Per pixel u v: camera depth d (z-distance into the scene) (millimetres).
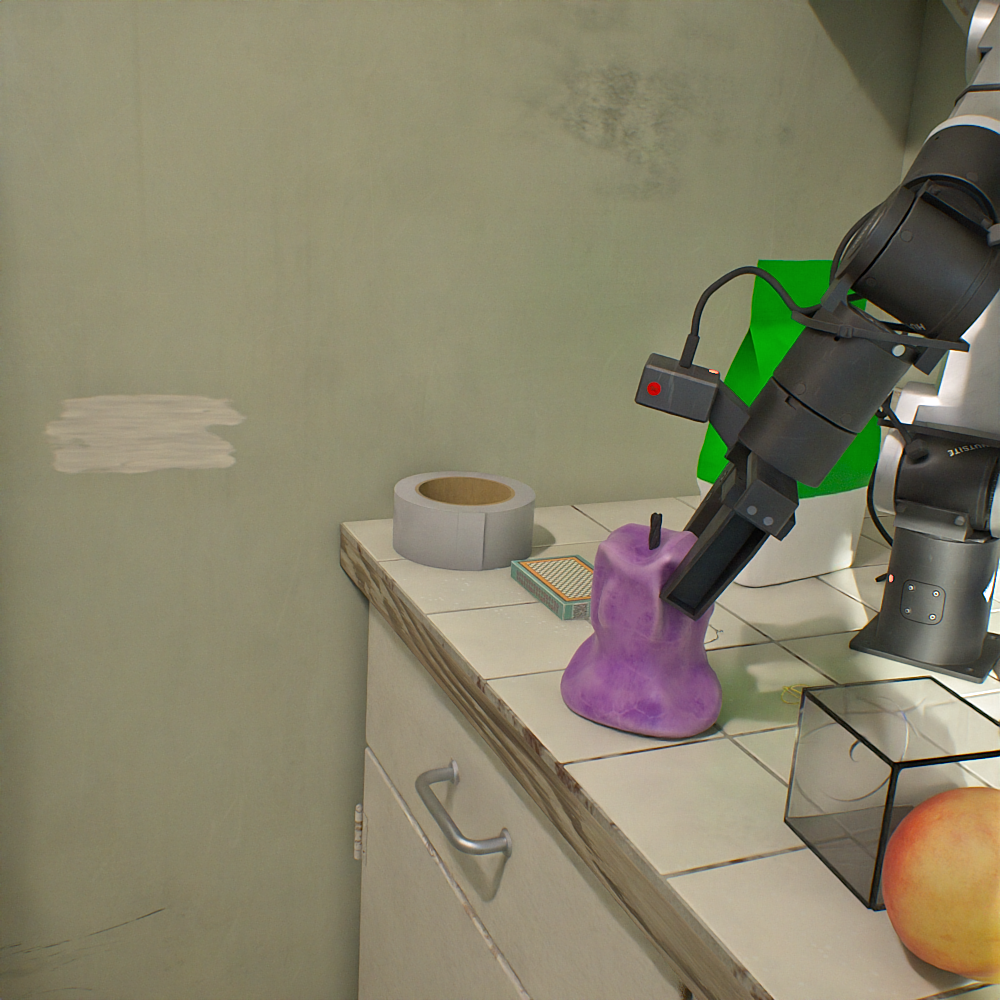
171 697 1047
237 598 1043
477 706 788
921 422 841
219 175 935
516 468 1110
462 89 988
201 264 950
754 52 1079
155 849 1083
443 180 1005
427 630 869
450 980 937
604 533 1069
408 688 986
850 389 648
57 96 877
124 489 978
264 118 936
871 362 642
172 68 900
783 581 970
